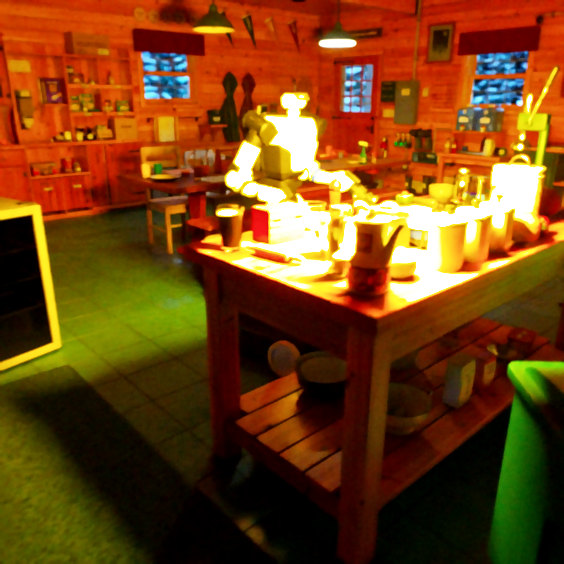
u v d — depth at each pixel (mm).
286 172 2627
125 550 1685
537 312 3608
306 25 8547
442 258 1561
